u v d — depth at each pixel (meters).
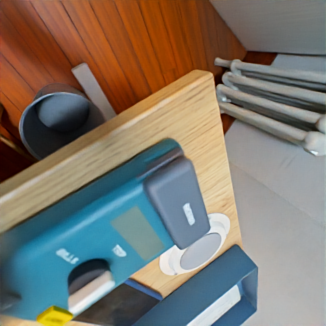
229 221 0.294
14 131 0.746
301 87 0.736
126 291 0.240
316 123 0.597
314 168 0.713
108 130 0.145
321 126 0.582
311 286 0.561
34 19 0.627
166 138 0.166
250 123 0.865
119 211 0.133
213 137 0.192
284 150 0.806
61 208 0.135
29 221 0.135
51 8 0.632
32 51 0.660
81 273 0.134
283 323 0.529
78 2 0.654
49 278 0.133
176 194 0.140
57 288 0.142
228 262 0.332
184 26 0.845
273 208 0.749
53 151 0.669
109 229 0.137
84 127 0.828
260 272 0.622
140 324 0.308
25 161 0.815
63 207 0.135
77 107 0.802
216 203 0.255
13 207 0.134
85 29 0.695
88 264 0.139
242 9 0.777
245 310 0.534
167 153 0.144
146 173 0.136
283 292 0.571
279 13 0.694
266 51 0.955
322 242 0.623
